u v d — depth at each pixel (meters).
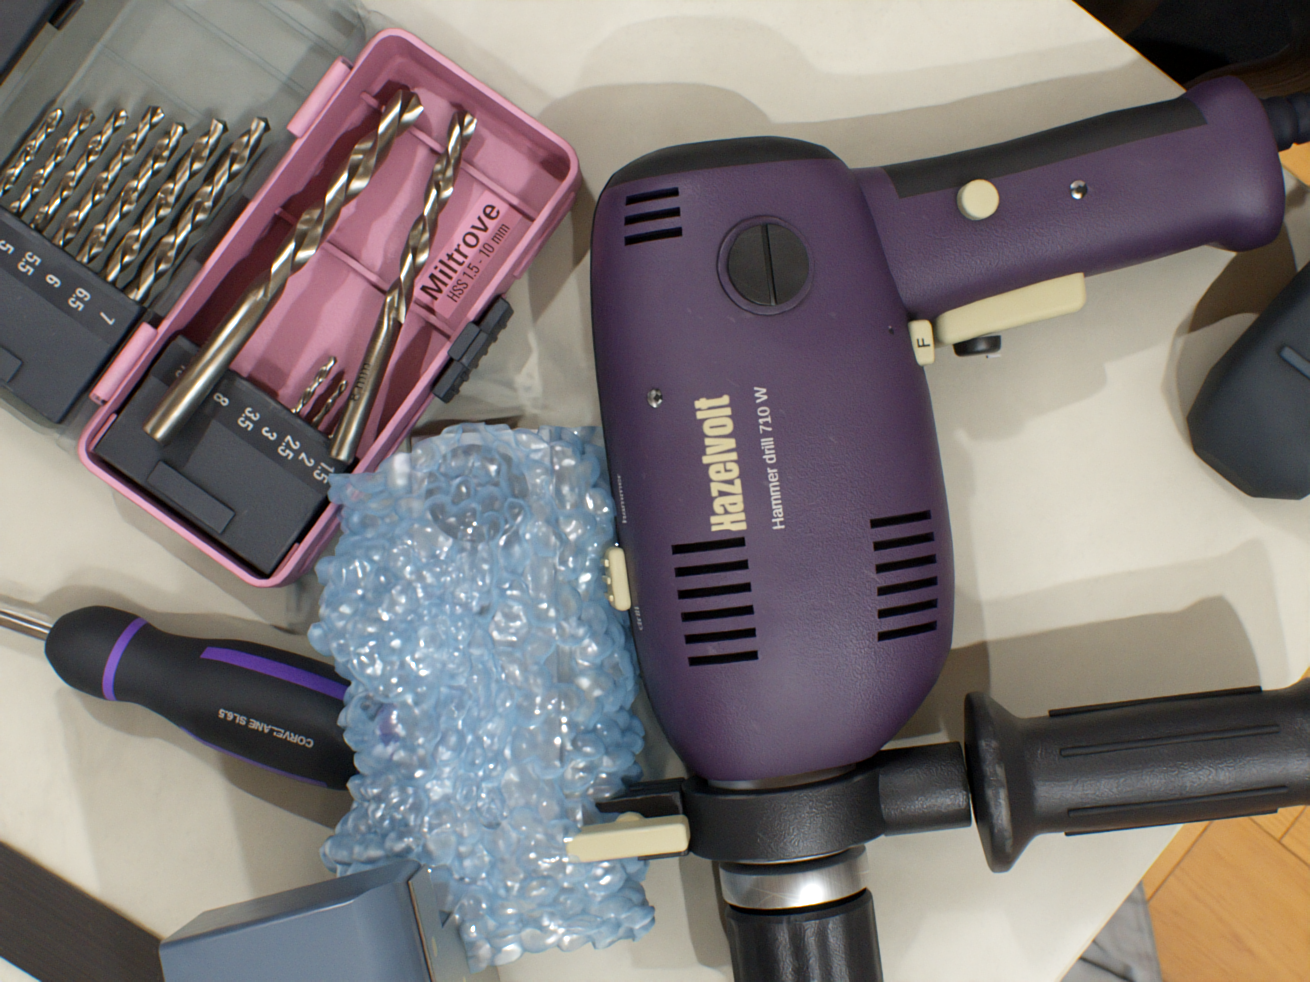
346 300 0.557
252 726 0.517
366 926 0.425
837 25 0.565
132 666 0.527
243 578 0.532
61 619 0.536
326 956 0.423
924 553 0.494
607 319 0.498
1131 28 0.738
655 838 0.492
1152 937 1.452
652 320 0.488
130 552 0.554
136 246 0.549
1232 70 0.675
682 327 0.486
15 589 0.553
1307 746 0.491
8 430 0.557
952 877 0.548
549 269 0.560
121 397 0.540
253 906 0.450
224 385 0.538
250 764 0.550
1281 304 0.532
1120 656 0.553
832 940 0.499
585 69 0.564
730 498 0.482
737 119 0.563
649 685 0.505
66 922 0.545
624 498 0.499
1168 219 0.521
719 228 0.487
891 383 0.493
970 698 0.509
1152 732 0.497
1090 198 0.516
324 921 0.424
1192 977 1.452
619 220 0.494
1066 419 0.557
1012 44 0.565
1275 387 0.525
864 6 0.566
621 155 0.563
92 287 0.540
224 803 0.549
